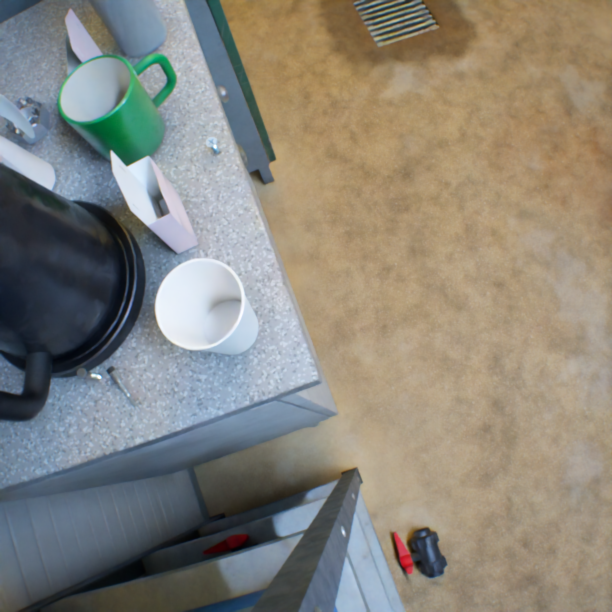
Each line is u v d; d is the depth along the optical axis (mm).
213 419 473
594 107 1451
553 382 1276
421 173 1464
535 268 1355
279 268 493
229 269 391
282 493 1295
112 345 476
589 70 1486
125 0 496
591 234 1357
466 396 1297
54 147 563
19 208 346
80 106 501
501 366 1304
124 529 870
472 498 1232
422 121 1506
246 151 1319
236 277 388
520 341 1313
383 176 1476
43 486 559
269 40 1653
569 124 1447
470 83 1520
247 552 550
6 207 332
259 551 549
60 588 628
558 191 1400
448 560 1201
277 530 852
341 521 579
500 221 1400
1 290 345
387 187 1466
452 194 1437
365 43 1603
